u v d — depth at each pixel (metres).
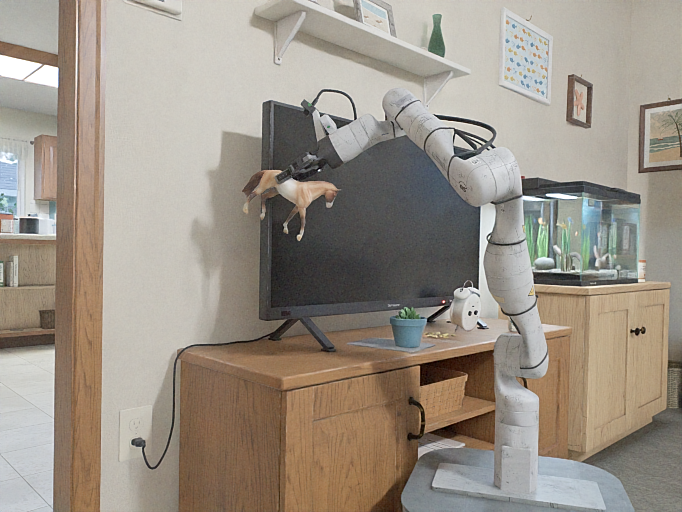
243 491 1.249
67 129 1.310
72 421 1.288
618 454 2.346
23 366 3.850
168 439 1.359
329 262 1.574
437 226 1.914
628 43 3.550
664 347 2.755
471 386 1.840
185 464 1.435
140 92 1.380
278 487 1.159
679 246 3.376
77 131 1.277
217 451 1.326
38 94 6.038
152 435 1.423
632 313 2.445
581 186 2.171
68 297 1.301
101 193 1.307
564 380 2.019
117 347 1.356
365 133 1.269
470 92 2.358
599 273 2.304
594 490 1.225
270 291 1.437
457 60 2.288
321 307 1.559
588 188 2.191
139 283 1.390
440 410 1.625
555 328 2.000
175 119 1.445
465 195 1.064
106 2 1.304
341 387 1.249
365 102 1.925
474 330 1.904
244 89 1.587
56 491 1.357
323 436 1.220
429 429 1.524
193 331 1.495
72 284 1.283
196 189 1.491
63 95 1.330
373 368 1.317
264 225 1.440
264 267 1.439
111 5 1.326
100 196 1.306
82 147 1.281
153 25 1.398
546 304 2.260
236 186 1.577
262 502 1.198
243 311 1.603
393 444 1.387
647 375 2.620
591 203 2.203
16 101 6.346
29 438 2.403
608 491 1.245
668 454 2.358
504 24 2.491
